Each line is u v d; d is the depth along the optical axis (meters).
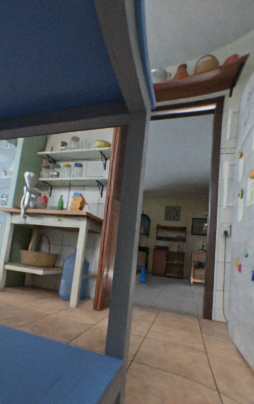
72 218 1.900
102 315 1.638
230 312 1.350
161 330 1.441
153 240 6.726
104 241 1.813
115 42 0.395
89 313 1.652
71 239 2.439
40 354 0.466
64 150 2.401
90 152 2.340
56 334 1.179
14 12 0.443
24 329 1.197
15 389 0.358
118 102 0.590
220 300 1.859
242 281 1.117
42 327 1.258
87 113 0.620
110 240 1.889
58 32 0.446
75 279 1.796
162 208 6.784
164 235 6.637
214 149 2.059
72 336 1.177
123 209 0.537
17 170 2.347
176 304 2.377
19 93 0.613
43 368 0.415
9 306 1.601
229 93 2.102
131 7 0.381
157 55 2.261
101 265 1.809
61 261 2.438
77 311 1.670
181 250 6.407
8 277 2.311
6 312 1.455
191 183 5.669
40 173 2.528
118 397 0.475
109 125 0.635
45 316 1.465
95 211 2.391
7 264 2.077
